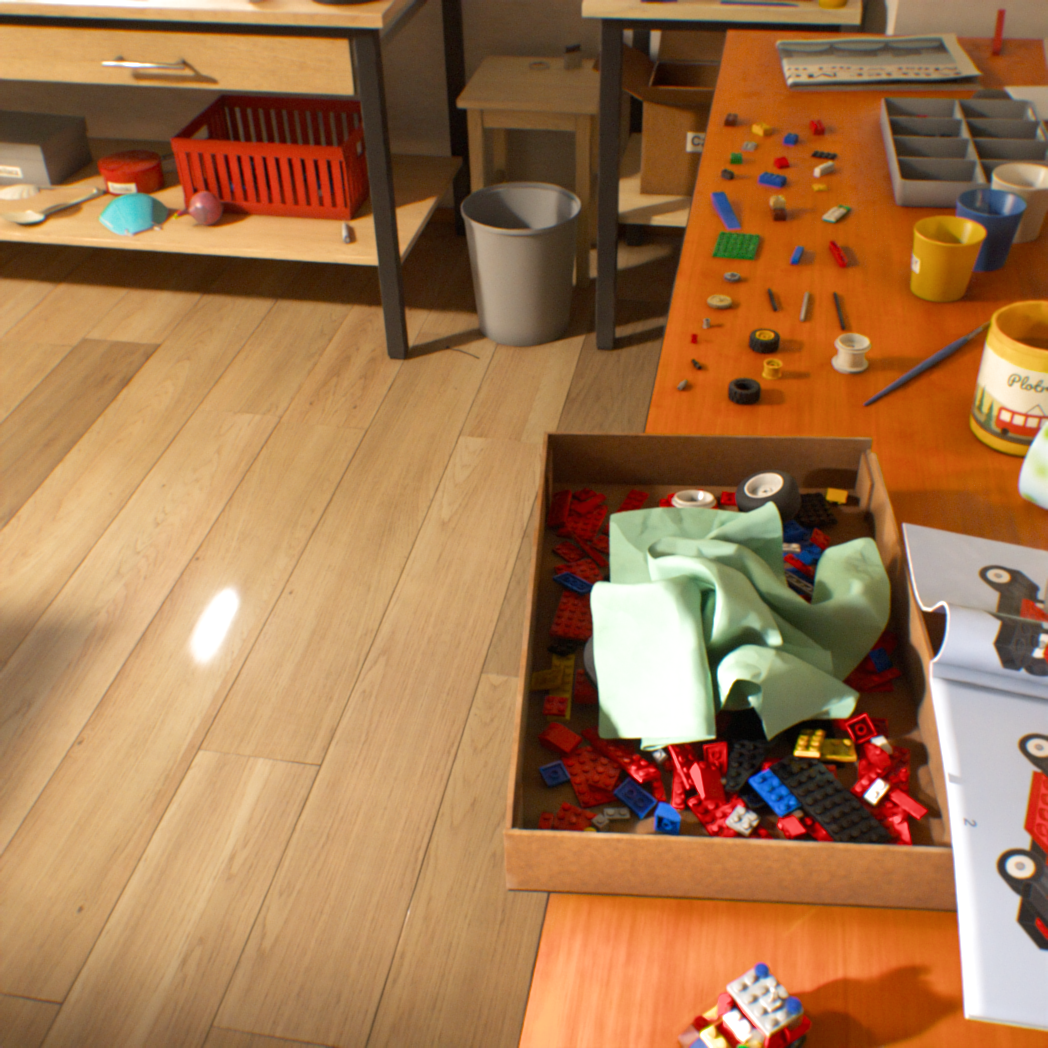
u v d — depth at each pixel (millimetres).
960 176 1533
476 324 2823
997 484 1042
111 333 2828
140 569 2145
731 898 719
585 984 681
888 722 825
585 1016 666
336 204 2823
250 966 1524
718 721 816
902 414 1131
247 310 2903
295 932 1561
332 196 2860
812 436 1008
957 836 680
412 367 2675
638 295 2917
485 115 2744
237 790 1746
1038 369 1015
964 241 1306
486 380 2625
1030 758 727
